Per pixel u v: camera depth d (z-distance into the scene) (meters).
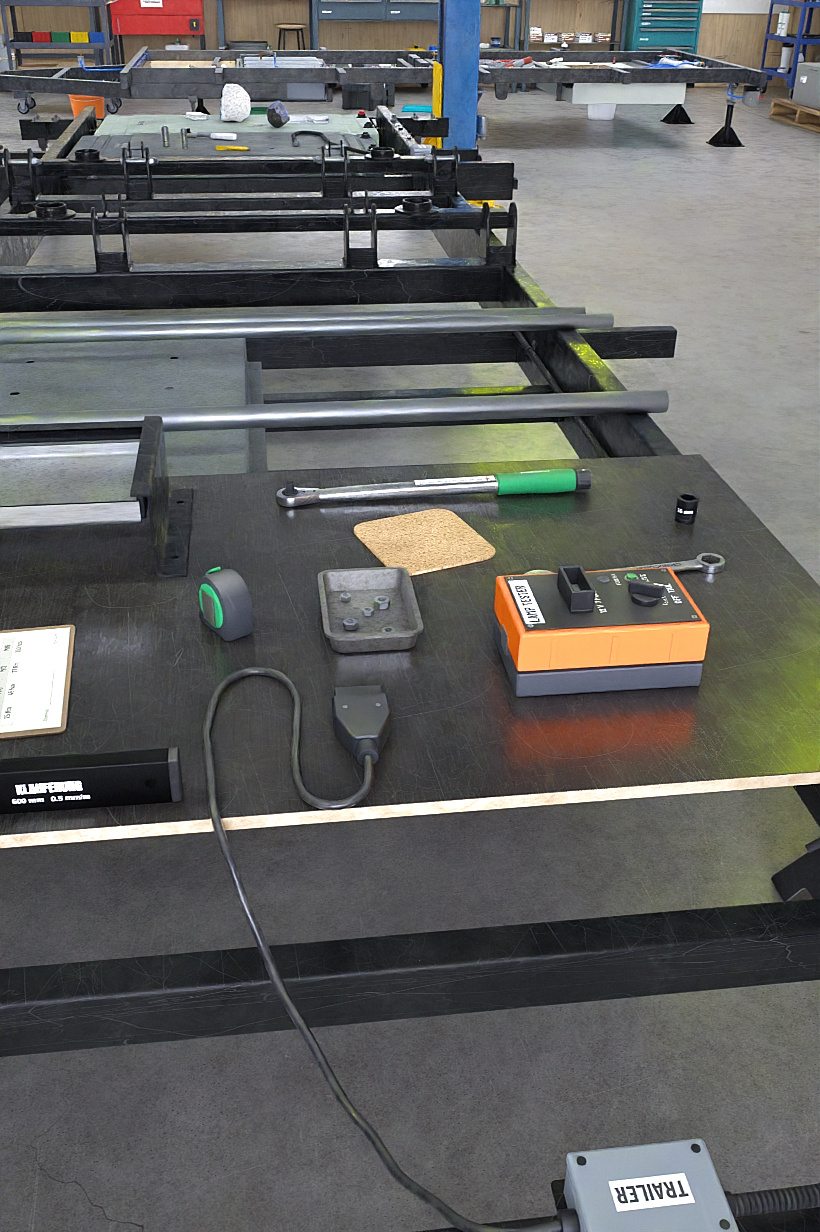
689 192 7.161
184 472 1.995
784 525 3.041
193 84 8.119
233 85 5.467
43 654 1.373
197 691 1.318
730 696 1.322
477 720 1.276
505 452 3.457
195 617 1.459
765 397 3.907
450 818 2.006
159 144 4.875
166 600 1.495
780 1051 1.590
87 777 1.120
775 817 2.019
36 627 1.427
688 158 8.315
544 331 2.701
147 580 1.541
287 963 1.155
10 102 10.696
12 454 1.675
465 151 5.524
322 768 1.199
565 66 9.393
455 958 1.164
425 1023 1.625
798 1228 0.899
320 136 5.120
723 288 5.151
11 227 3.300
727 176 7.678
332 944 1.178
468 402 2.083
